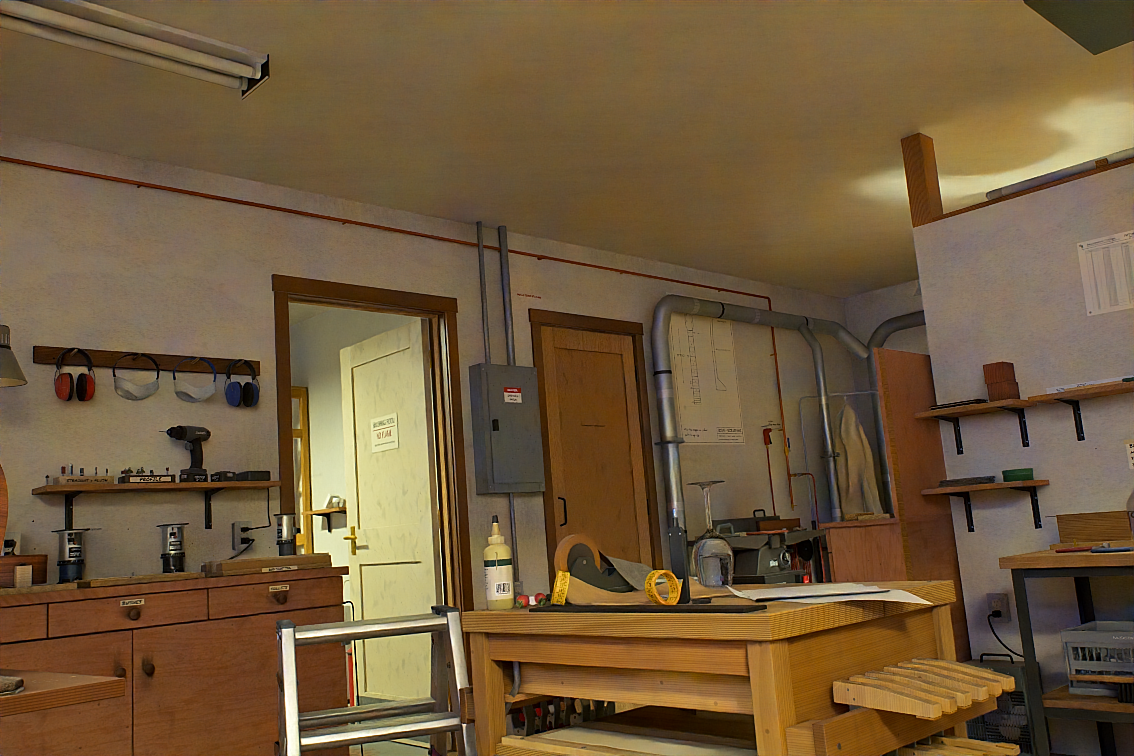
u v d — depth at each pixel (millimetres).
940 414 3817
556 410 5129
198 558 3736
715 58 3383
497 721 1814
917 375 4033
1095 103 4019
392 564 4900
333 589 3416
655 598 1611
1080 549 3202
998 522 3847
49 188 3597
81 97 3318
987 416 3901
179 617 3047
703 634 1438
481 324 4878
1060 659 3653
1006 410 3847
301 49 3113
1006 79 3727
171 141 3716
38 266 3526
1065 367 3696
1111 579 3541
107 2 2775
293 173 4116
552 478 5030
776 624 1366
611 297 5559
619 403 5479
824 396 6334
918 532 3818
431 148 3966
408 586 4780
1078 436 3647
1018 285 3840
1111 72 3735
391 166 4121
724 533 5599
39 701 1012
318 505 6431
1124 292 3558
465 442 4687
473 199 4592
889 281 6861
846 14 3152
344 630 2329
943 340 4051
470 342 4812
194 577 3114
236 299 4019
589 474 5229
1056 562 3106
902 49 3421
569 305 5320
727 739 1690
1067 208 3721
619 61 3352
